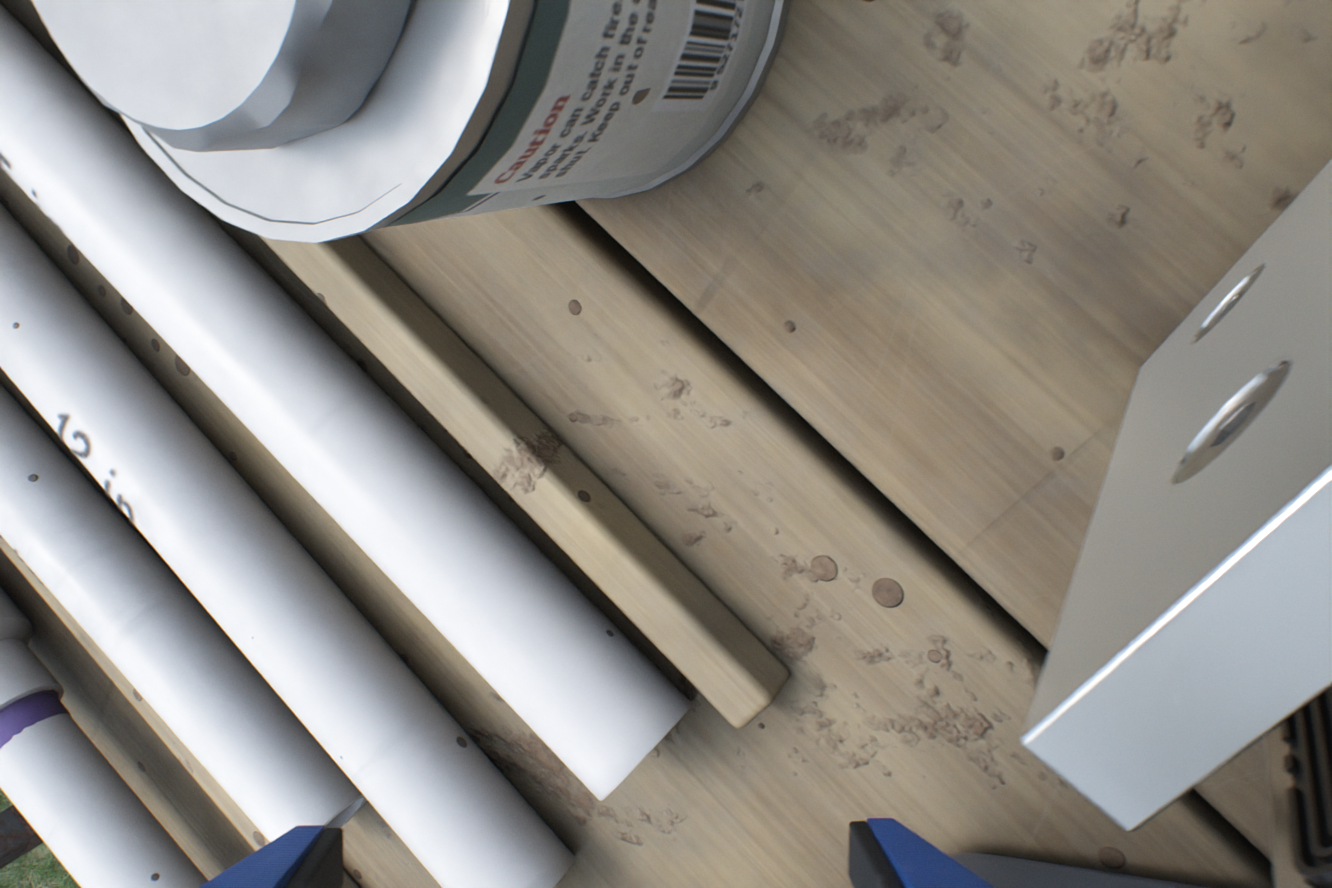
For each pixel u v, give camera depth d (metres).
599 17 0.108
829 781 0.191
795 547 0.179
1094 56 0.132
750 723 0.196
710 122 0.151
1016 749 0.169
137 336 0.257
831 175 0.154
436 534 0.192
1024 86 0.137
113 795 0.304
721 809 0.207
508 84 0.102
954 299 0.151
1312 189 0.118
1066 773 0.057
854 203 0.154
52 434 0.293
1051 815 0.170
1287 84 0.123
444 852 0.218
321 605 0.232
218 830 0.319
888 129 0.148
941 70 0.142
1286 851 0.061
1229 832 0.161
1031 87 0.137
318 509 0.243
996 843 0.177
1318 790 0.062
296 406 0.198
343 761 0.225
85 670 0.330
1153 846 0.163
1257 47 0.123
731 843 0.209
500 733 0.235
